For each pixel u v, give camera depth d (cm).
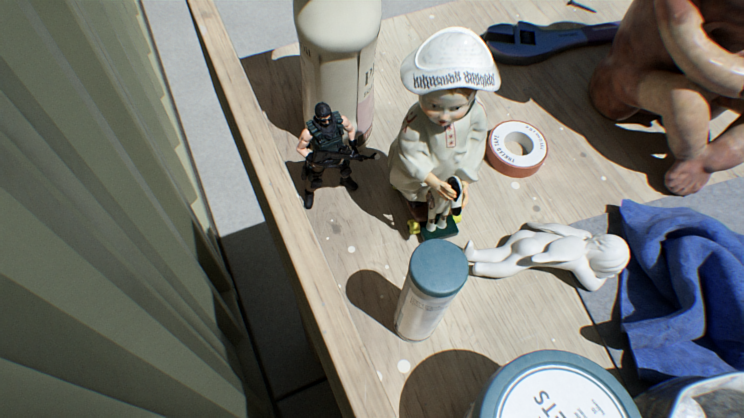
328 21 30.0
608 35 50.0
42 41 36.0
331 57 32.0
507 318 35.9
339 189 40.3
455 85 24.8
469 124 29.8
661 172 43.2
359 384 23.5
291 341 119.0
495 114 45.2
